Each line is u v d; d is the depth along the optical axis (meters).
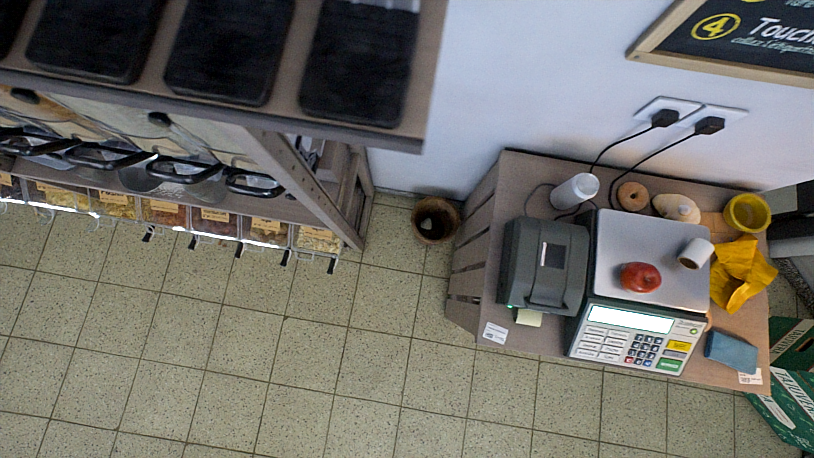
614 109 0.794
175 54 0.325
